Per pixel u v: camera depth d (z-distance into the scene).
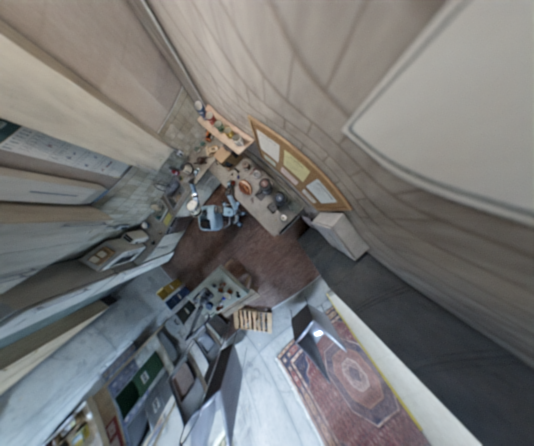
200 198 2.370
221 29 0.373
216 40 0.413
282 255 2.614
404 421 2.486
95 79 1.001
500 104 0.174
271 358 2.812
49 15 0.894
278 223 1.684
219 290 2.028
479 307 0.515
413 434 2.484
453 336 0.706
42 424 3.557
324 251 1.306
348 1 0.191
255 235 2.664
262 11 0.267
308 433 2.755
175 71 1.072
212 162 1.762
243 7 0.295
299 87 0.272
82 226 1.328
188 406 2.125
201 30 0.452
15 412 3.612
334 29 0.205
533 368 0.690
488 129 0.185
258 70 0.333
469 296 0.488
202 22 0.428
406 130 0.205
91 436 2.436
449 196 0.246
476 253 0.328
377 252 0.627
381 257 0.641
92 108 0.873
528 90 0.167
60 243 1.382
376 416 2.544
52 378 3.539
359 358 2.509
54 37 0.916
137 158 1.102
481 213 0.256
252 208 1.718
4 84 0.784
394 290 0.716
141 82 1.075
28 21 0.885
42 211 1.247
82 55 0.957
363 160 0.283
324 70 0.227
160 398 2.847
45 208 1.271
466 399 0.725
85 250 1.878
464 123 0.186
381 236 0.478
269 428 2.878
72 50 0.943
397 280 0.710
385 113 0.205
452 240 0.324
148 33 1.014
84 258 1.856
